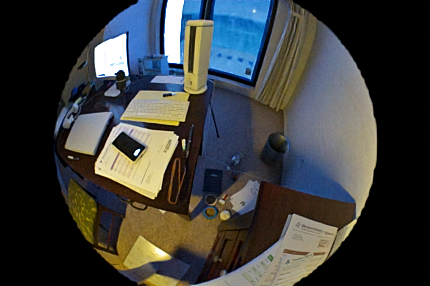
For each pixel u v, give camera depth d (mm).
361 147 333
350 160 415
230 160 1334
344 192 387
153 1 877
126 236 769
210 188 1142
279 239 212
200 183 1170
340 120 569
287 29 924
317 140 828
